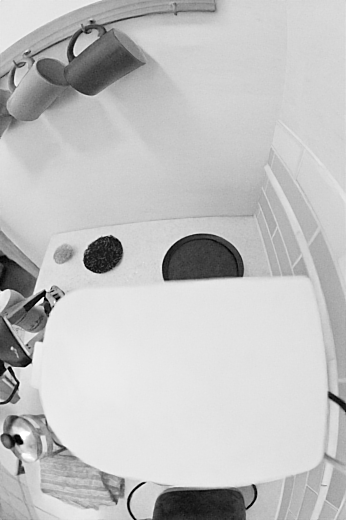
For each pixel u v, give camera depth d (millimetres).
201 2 84
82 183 425
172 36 155
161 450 101
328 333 207
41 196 442
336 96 116
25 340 414
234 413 109
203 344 136
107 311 155
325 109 148
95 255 498
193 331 141
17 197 429
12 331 262
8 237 580
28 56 122
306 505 97
